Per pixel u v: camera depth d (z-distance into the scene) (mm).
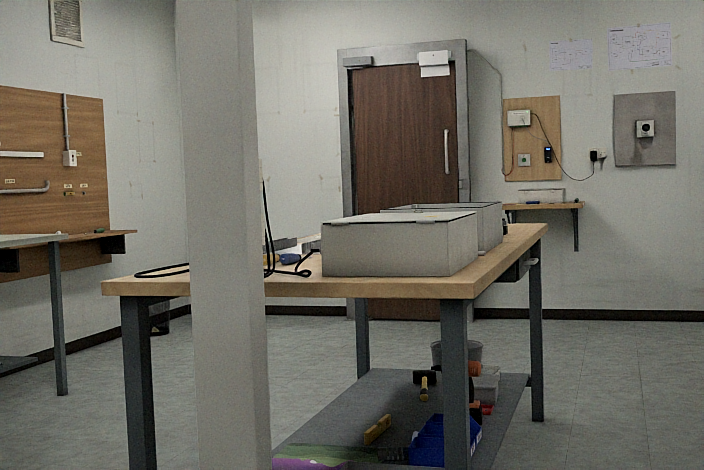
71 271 5531
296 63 6576
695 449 3213
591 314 6039
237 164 1741
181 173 6949
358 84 6256
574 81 5958
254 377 1772
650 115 5795
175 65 6879
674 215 5825
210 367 1796
